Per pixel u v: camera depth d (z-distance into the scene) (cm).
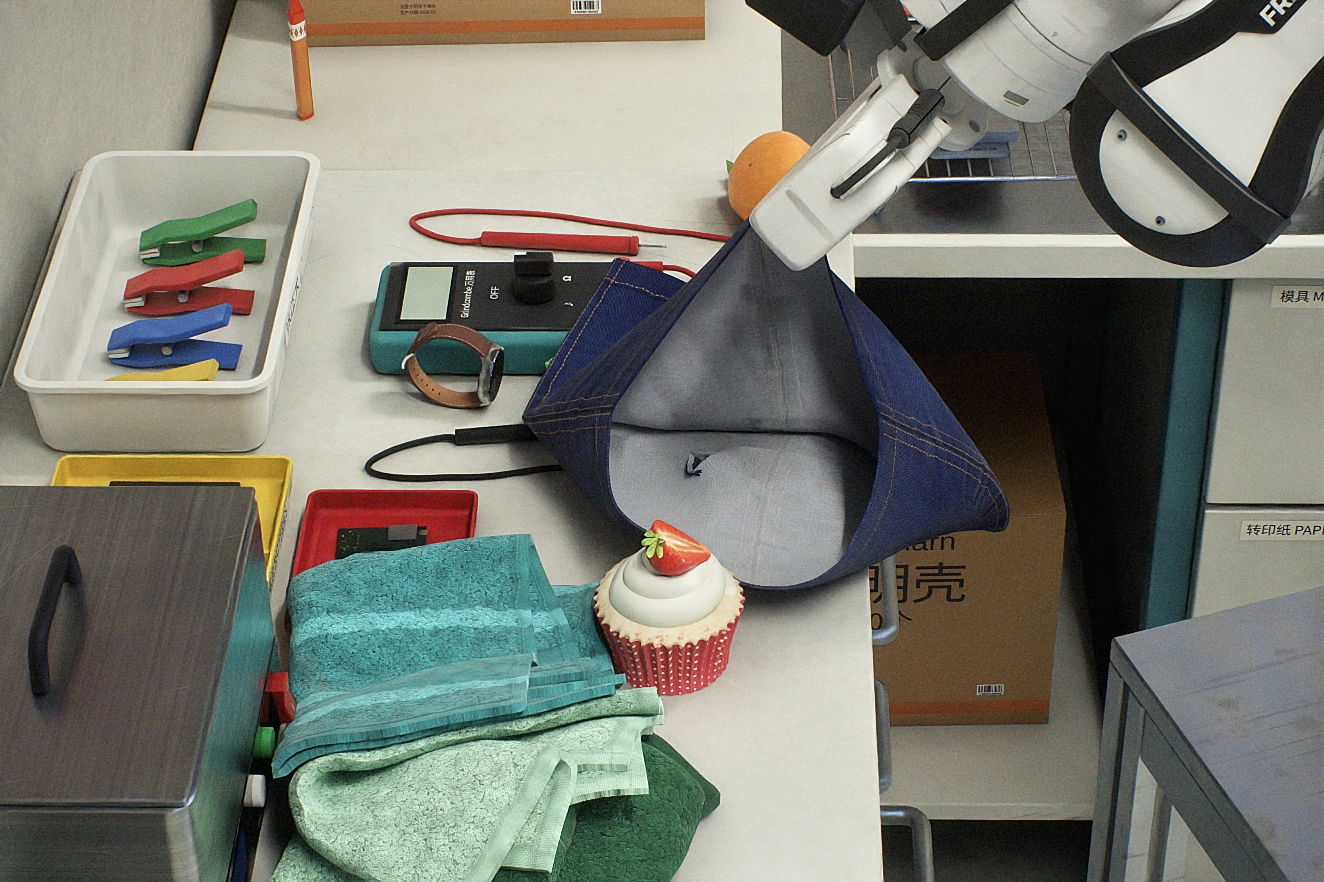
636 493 146.5
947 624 235.0
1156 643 154.8
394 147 206.2
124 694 116.6
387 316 156.0
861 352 140.9
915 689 239.2
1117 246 195.1
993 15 127.1
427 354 155.4
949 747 239.6
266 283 163.6
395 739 125.1
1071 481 272.5
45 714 115.8
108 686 117.0
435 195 171.1
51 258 166.4
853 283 163.2
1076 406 273.4
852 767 132.1
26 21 162.9
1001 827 258.9
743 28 219.1
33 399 149.2
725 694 136.1
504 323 155.3
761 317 146.4
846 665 137.6
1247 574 213.2
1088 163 119.9
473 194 171.1
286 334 156.2
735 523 144.3
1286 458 206.7
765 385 147.3
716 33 218.5
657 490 146.4
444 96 211.7
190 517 125.6
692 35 217.5
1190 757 148.6
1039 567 231.6
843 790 130.9
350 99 211.6
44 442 152.5
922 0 129.9
